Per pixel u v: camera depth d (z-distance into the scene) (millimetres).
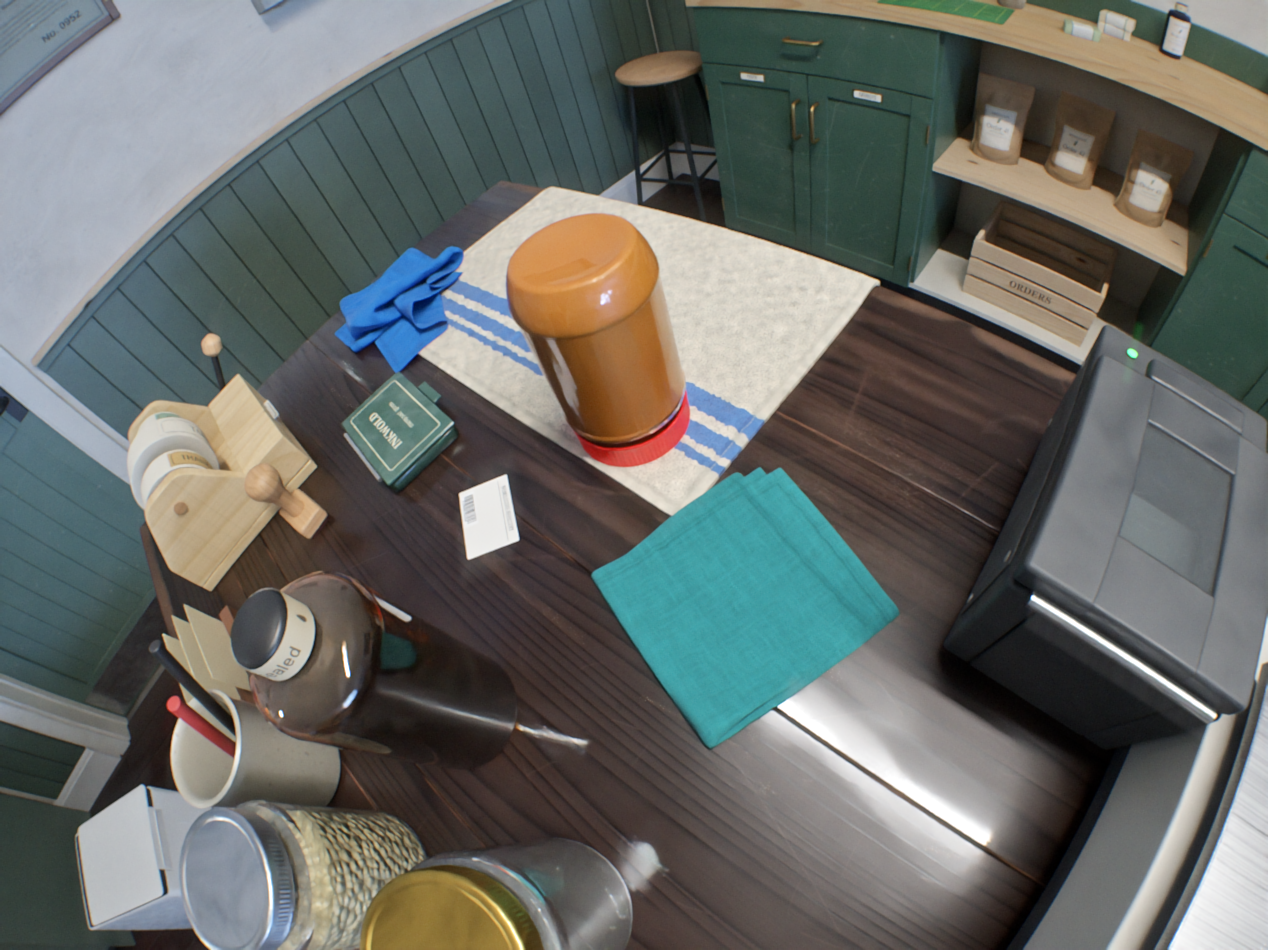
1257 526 151
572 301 256
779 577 319
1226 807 118
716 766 277
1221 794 131
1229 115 536
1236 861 105
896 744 263
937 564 306
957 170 1145
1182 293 890
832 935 221
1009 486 319
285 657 173
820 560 318
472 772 299
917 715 267
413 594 369
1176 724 159
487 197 647
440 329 505
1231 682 129
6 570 944
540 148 1692
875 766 260
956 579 299
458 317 510
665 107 1991
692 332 432
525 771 294
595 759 291
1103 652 159
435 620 355
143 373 1068
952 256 1553
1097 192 1034
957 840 230
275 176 1105
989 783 240
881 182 1304
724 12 1134
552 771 292
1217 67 642
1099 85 920
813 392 385
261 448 411
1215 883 104
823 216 1528
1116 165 1053
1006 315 1394
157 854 726
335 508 426
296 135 1084
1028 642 203
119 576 1294
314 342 567
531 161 1697
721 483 359
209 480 373
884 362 386
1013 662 225
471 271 549
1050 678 210
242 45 840
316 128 1114
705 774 276
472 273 546
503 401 436
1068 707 216
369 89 1155
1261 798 111
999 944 196
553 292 255
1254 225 643
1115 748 228
